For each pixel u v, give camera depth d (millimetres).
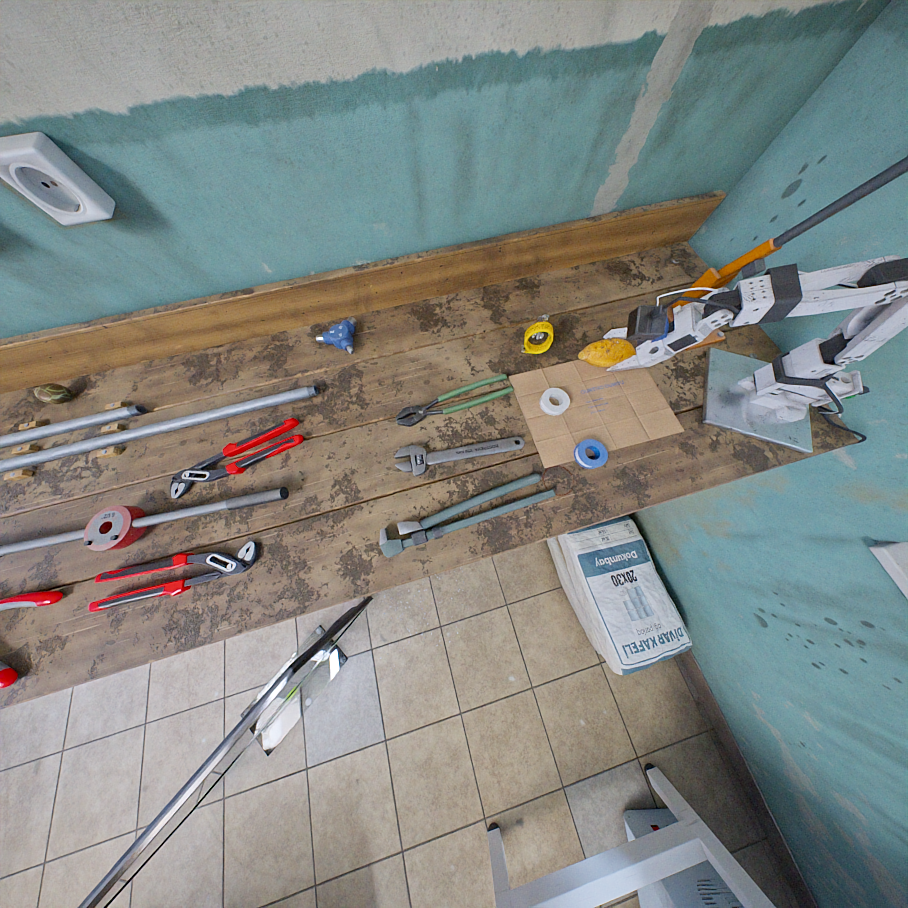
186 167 310
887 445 438
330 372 493
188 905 832
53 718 992
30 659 348
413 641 1061
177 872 856
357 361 503
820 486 528
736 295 314
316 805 905
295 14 243
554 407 442
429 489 417
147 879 852
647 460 429
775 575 647
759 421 439
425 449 440
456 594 1116
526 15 278
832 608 560
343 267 468
